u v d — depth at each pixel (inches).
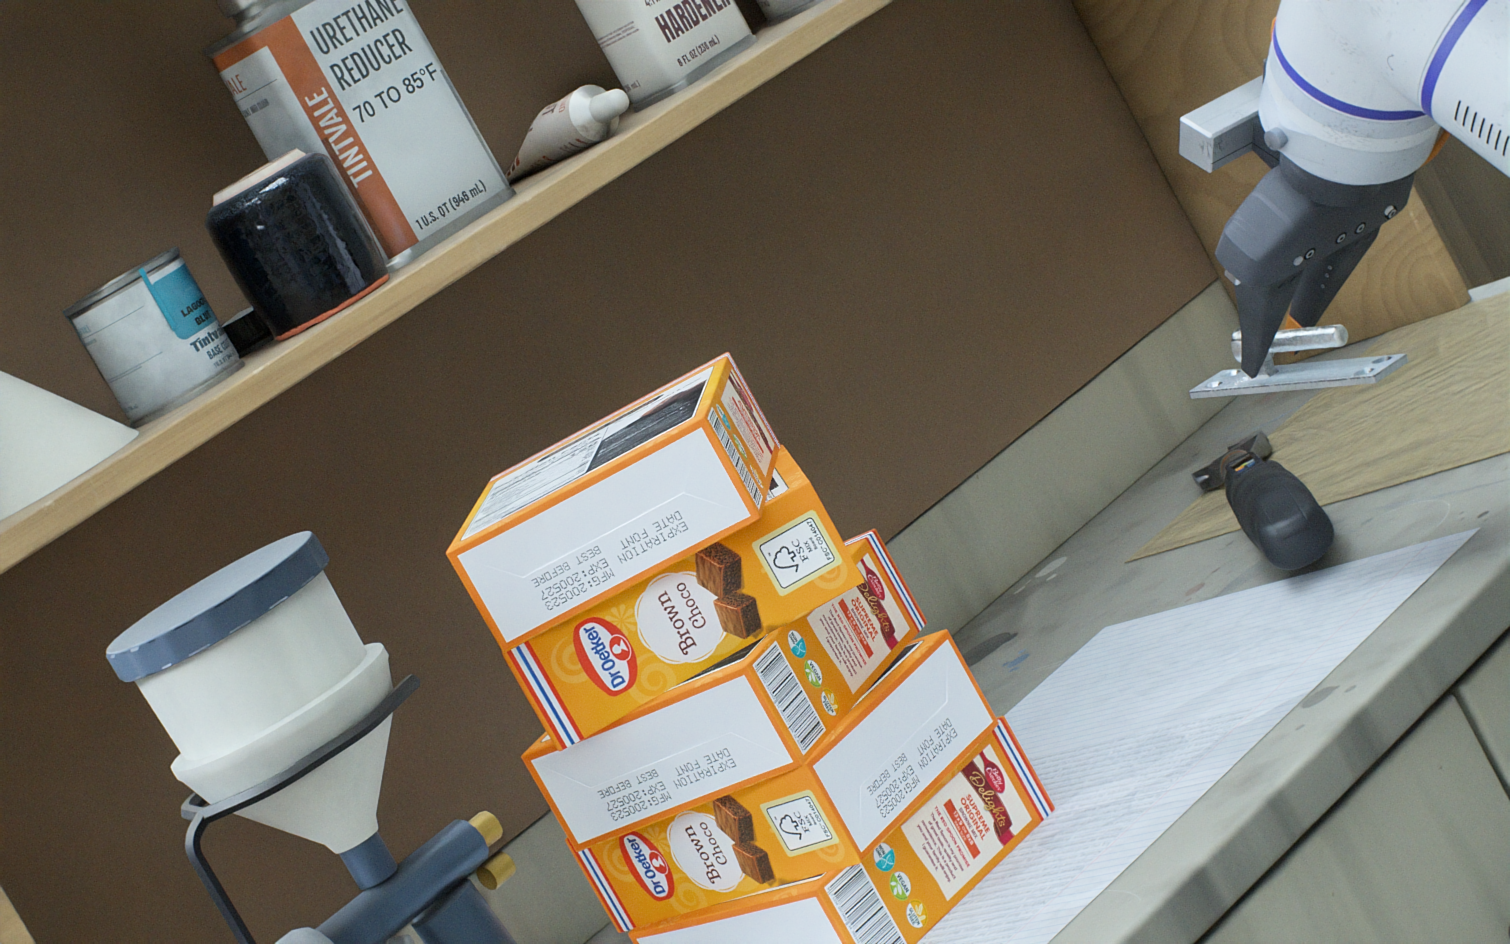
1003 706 90.20
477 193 86.34
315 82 84.20
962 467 100.94
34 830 81.37
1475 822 77.64
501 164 93.44
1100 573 97.47
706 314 96.52
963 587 100.11
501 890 88.74
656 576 75.55
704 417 74.19
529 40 94.87
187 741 68.91
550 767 77.19
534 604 75.24
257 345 84.14
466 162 86.34
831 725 75.97
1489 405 92.24
